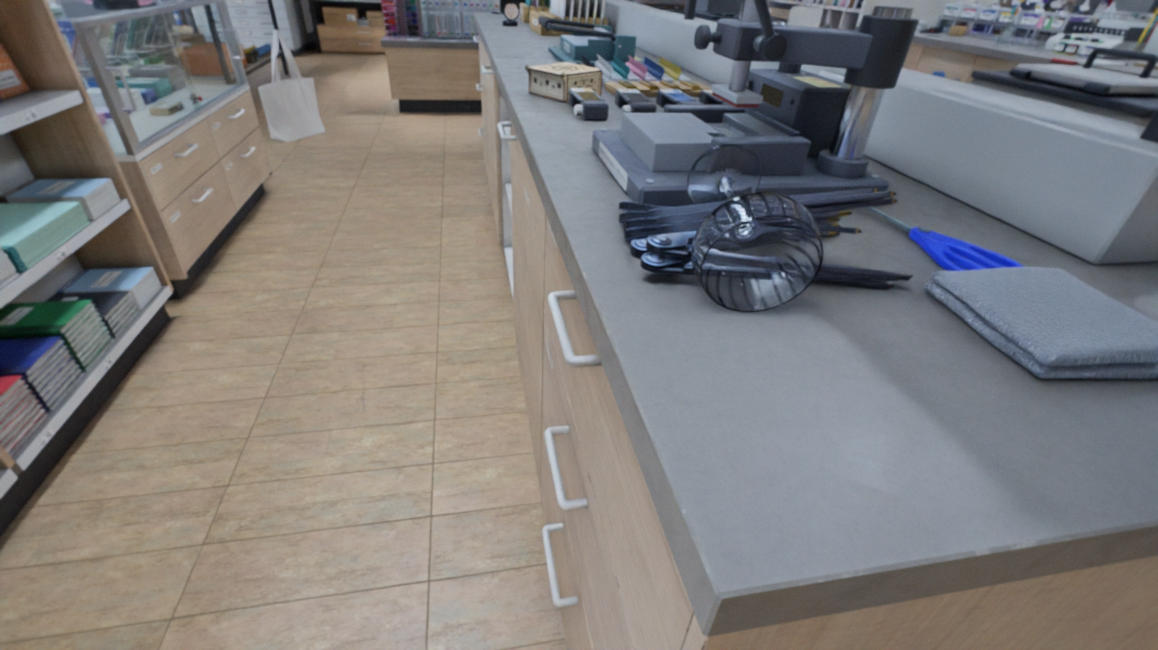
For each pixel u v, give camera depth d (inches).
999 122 25.33
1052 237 23.36
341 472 55.18
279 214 108.17
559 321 22.90
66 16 130.00
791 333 16.80
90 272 69.46
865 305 18.46
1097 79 31.11
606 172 29.14
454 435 60.16
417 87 179.11
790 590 9.98
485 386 67.31
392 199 117.50
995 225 25.19
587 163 30.32
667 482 11.92
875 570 10.23
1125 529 11.28
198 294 82.08
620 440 18.87
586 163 30.31
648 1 174.65
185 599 43.79
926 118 29.30
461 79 180.17
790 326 17.14
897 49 23.15
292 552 47.63
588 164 30.18
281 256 93.41
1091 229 21.88
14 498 49.21
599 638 25.20
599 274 19.46
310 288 84.99
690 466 12.11
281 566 46.50
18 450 48.84
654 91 46.67
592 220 23.56
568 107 41.99
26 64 57.20
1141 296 19.91
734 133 28.88
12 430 48.58
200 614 42.91
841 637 13.77
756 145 25.06
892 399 14.36
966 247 21.88
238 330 74.84
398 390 65.97
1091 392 15.00
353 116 175.73
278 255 93.67
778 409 13.83
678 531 11.43
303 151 142.76
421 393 65.70
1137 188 20.29
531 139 33.92
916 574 10.60
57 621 41.94
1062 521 11.31
